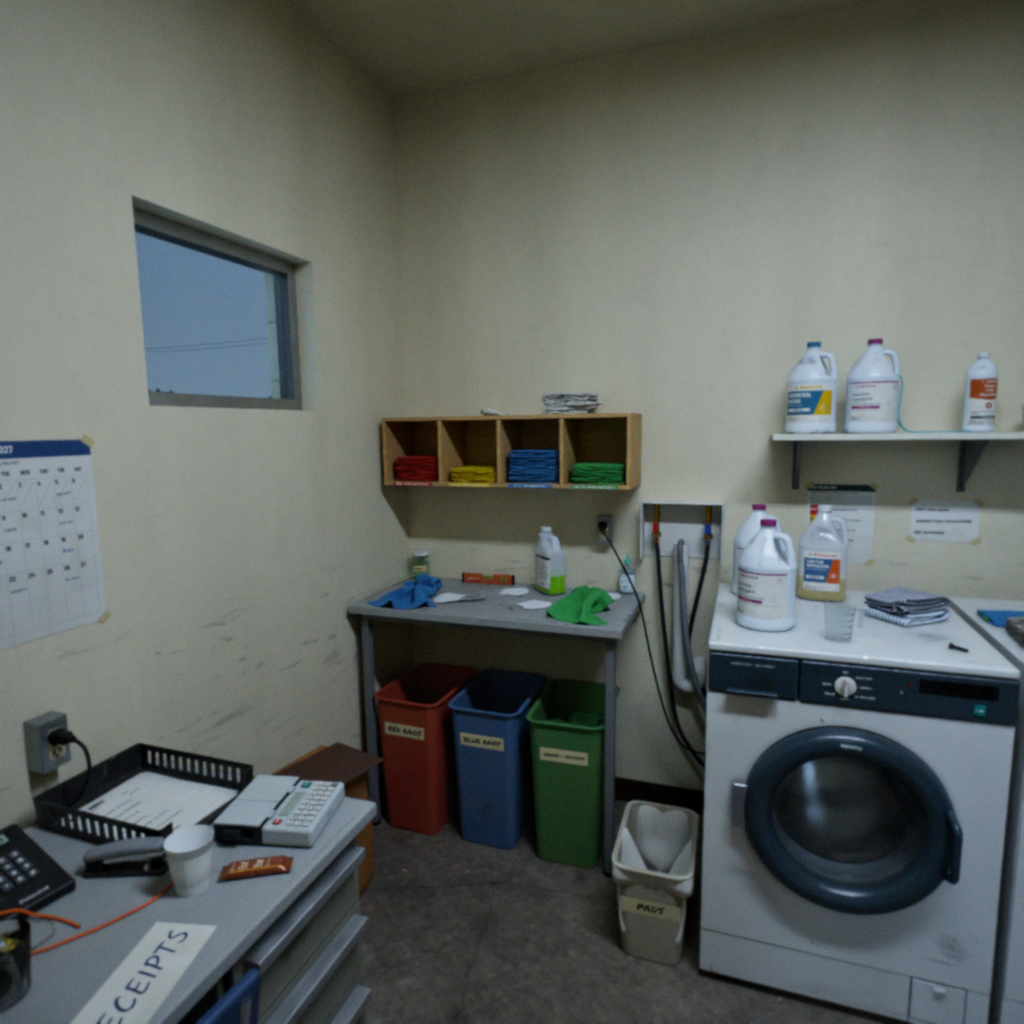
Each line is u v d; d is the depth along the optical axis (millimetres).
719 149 2320
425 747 2471
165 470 1700
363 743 2642
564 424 2399
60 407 1436
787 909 1751
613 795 2251
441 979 1872
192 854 1129
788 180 2260
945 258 2138
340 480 2434
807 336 2302
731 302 2370
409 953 1967
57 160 1412
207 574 1845
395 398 2792
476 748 2414
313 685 2320
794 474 2370
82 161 1465
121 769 1536
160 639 1702
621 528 2612
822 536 2082
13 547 1352
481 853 2425
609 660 2191
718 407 2431
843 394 2288
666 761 2672
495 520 2790
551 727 2282
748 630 1818
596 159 2464
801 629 1820
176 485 1734
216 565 1875
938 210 2128
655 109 2373
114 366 1554
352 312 2472
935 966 1645
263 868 1195
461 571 2875
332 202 2333
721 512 2472
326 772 2095
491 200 2619
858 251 2218
